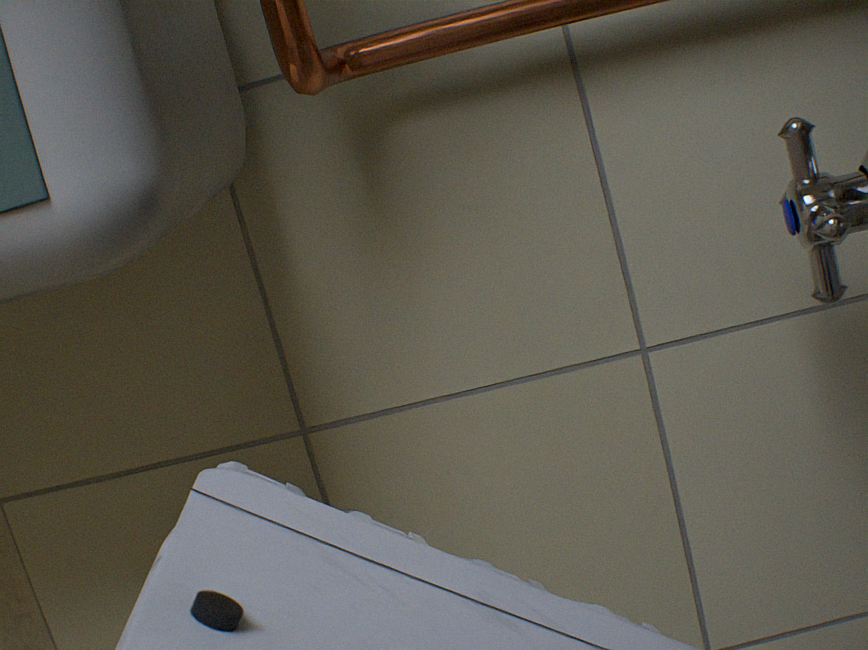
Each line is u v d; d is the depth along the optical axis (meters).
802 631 0.617
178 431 0.609
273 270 0.588
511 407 0.597
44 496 0.622
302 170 0.576
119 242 0.403
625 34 0.553
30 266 0.402
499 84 0.562
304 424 0.605
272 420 0.605
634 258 0.577
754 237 0.572
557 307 0.585
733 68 0.554
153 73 0.417
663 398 0.592
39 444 0.615
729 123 0.560
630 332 0.585
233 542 0.132
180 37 0.462
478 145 0.569
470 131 0.568
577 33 0.554
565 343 0.588
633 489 0.604
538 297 0.584
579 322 0.586
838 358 0.583
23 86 0.382
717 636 0.620
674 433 0.596
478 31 0.530
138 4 0.417
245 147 0.575
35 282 0.409
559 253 0.579
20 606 0.645
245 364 0.599
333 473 0.610
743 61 0.553
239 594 0.121
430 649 0.127
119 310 0.597
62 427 0.612
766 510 0.602
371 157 0.573
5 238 0.396
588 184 0.570
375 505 0.613
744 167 0.564
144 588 0.140
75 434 0.613
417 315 0.589
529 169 0.570
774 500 0.601
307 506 0.151
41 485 0.621
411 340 0.592
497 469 0.605
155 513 0.620
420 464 0.606
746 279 0.576
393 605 0.134
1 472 0.620
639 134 0.564
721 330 0.583
